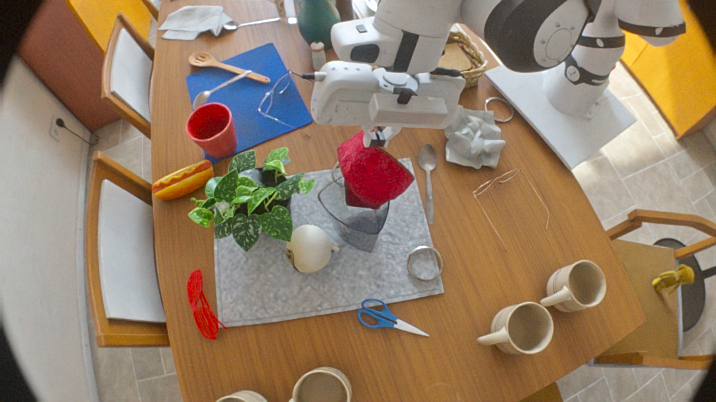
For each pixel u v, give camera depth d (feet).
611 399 3.788
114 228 2.148
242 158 2.063
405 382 1.873
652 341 2.743
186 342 1.953
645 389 3.786
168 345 2.134
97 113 5.445
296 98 2.711
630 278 3.033
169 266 2.157
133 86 2.979
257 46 3.009
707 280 4.401
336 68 1.284
